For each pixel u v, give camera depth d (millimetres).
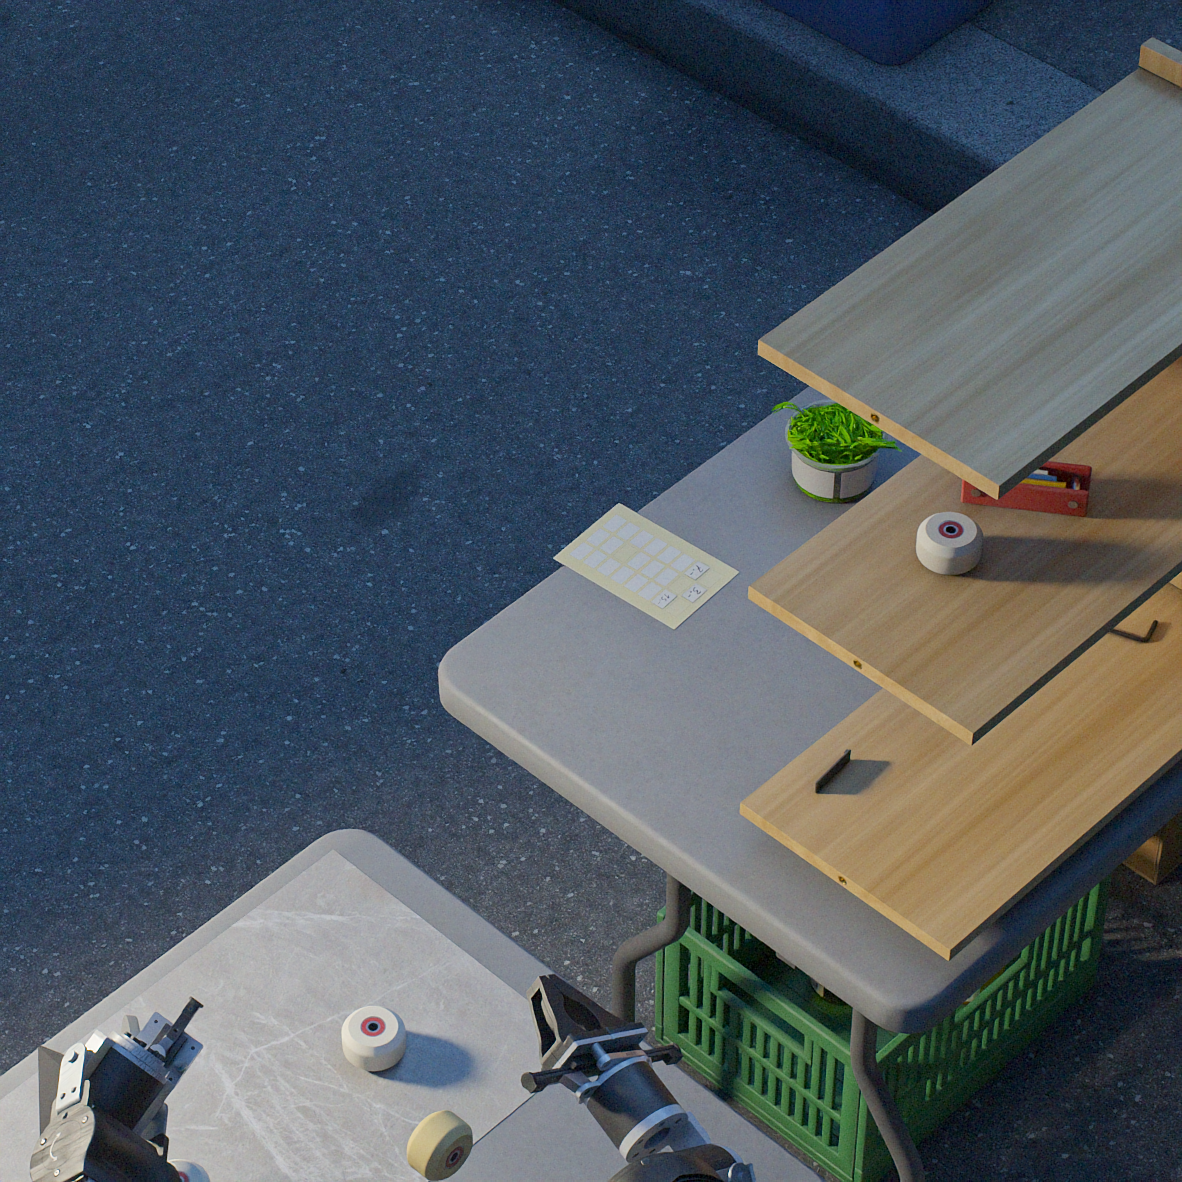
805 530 3442
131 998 3052
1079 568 2930
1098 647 3234
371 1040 2967
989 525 2971
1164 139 2901
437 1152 2768
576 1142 2923
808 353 2731
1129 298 2761
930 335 2740
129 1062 2572
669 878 3517
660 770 3227
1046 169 2880
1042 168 2881
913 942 3070
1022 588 2916
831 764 3147
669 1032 3895
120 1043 2580
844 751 3139
